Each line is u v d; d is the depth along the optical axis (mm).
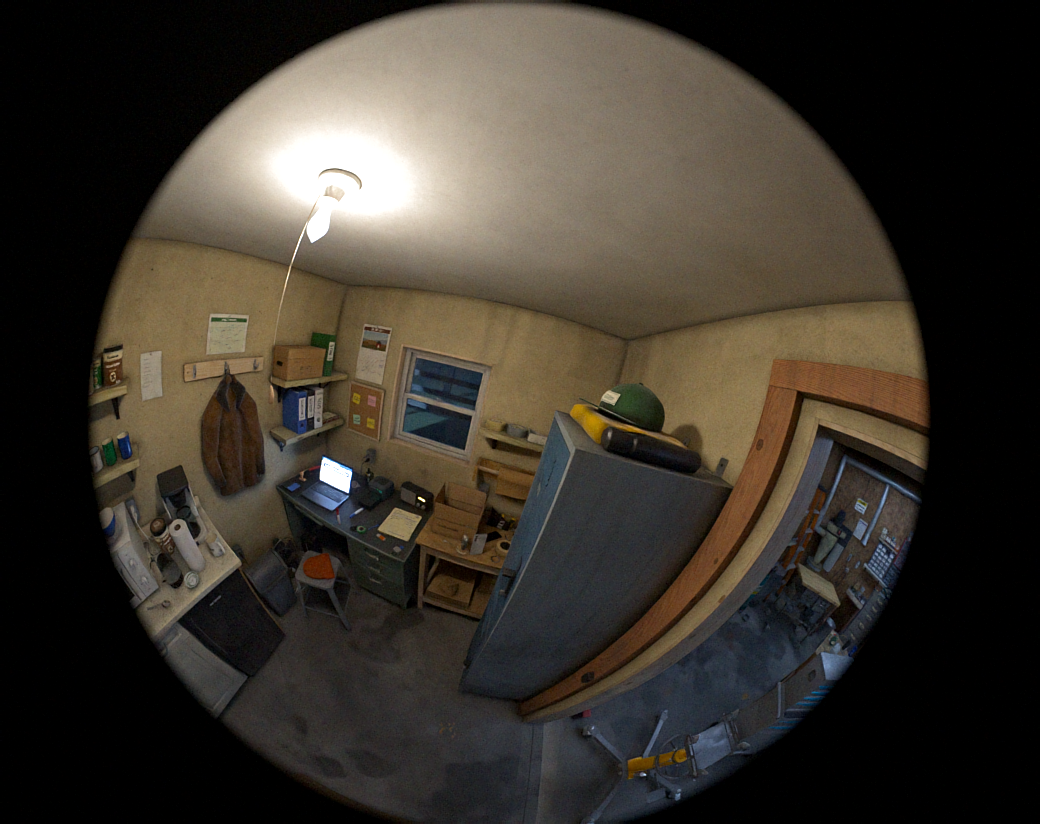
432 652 1097
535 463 1633
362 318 1530
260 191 176
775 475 275
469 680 717
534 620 525
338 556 1592
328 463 1481
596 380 1475
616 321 1092
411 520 1493
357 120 110
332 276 1191
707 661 909
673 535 428
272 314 906
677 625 372
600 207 325
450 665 1031
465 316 1469
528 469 1647
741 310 417
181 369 362
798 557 1323
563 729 592
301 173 192
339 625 998
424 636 1209
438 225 534
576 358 1459
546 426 1571
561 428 588
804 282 157
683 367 760
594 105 98
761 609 1284
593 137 158
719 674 697
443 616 1440
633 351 1301
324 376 1369
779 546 247
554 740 506
